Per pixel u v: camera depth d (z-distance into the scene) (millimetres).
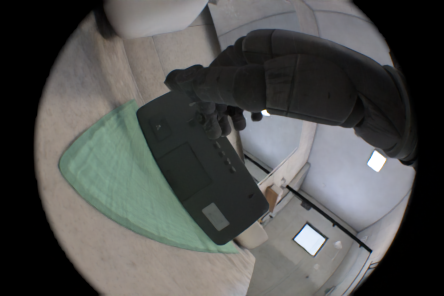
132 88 201
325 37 640
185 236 84
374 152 724
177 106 174
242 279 95
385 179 538
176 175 155
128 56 204
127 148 79
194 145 169
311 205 1441
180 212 121
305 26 526
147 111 159
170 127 165
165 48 275
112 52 83
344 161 1319
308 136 1476
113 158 51
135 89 240
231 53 51
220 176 170
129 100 145
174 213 102
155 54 255
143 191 71
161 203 89
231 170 176
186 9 64
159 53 274
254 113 119
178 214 110
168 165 154
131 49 197
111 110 69
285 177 1574
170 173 153
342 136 1222
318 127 1568
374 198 750
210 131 101
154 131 158
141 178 79
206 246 108
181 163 160
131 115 128
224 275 74
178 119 171
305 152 1722
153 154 151
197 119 101
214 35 332
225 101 54
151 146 152
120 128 78
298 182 2034
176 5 51
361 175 1034
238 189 173
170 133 164
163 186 124
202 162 168
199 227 147
